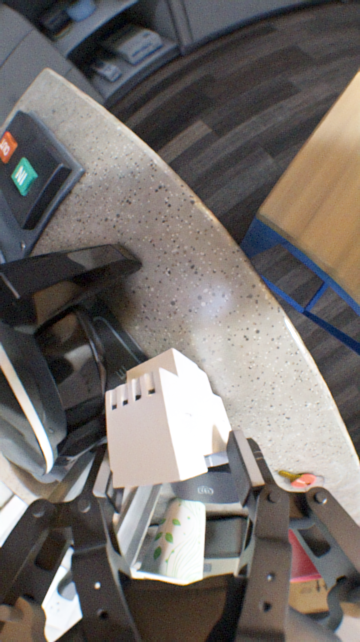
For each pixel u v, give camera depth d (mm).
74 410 75
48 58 255
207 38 454
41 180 97
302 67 467
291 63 470
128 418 78
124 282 131
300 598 162
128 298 134
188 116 724
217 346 133
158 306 132
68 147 103
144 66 541
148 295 130
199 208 107
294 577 96
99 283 87
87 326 83
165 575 106
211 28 365
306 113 598
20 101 87
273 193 90
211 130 738
